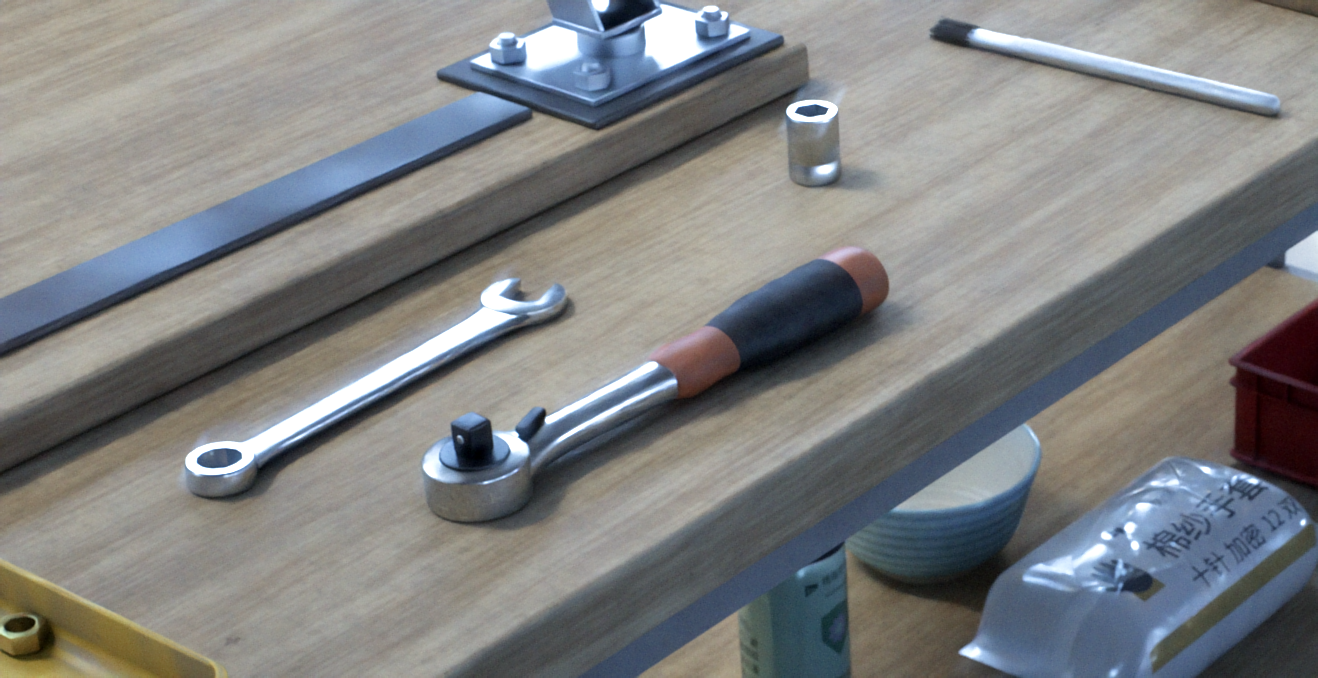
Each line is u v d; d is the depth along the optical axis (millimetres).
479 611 916
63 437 998
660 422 1019
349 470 989
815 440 1010
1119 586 1791
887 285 1080
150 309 1042
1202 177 1195
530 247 1133
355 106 1195
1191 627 1801
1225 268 1259
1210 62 1298
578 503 972
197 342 1033
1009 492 1904
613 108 1186
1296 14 1347
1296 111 1253
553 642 923
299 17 1275
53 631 891
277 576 932
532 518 964
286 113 1188
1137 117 1246
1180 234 1161
